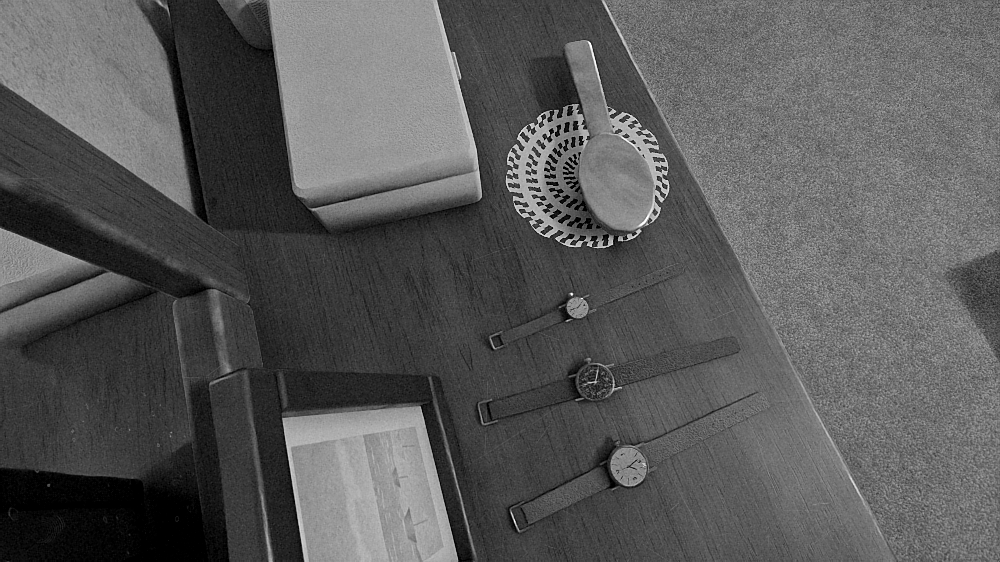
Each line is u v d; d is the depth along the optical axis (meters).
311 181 0.388
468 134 0.399
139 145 0.436
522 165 0.484
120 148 0.407
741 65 1.465
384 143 0.397
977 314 1.229
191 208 0.489
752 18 1.515
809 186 1.344
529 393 0.417
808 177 1.351
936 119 1.397
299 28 0.433
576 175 0.479
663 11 1.530
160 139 0.475
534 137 0.492
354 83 0.415
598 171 0.448
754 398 0.412
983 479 1.119
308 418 0.271
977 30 1.484
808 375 1.193
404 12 0.437
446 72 0.417
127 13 0.496
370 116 0.405
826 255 1.282
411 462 0.351
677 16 1.524
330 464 0.274
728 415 0.409
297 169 0.391
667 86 1.450
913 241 1.289
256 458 0.213
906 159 1.362
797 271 1.272
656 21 1.521
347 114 0.406
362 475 0.296
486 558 0.372
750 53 1.476
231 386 0.223
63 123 0.351
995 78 1.430
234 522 0.208
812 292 1.253
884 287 1.255
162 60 0.536
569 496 0.392
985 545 1.079
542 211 0.468
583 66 0.483
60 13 0.390
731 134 1.396
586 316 0.431
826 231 1.301
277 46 0.428
